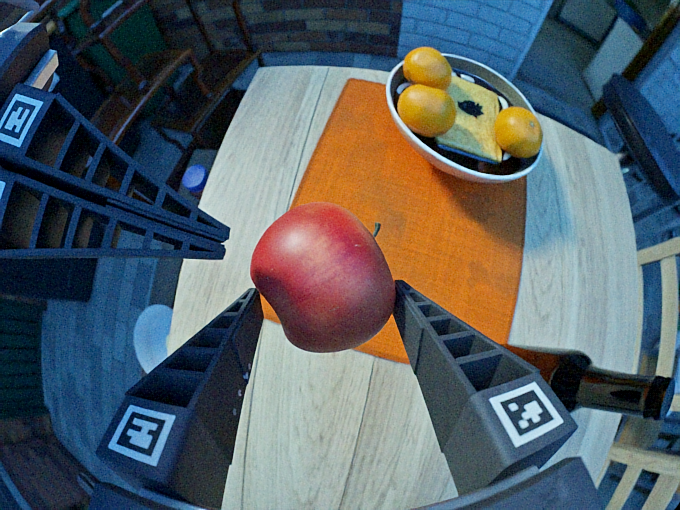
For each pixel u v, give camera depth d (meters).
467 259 0.288
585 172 0.313
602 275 0.271
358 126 0.337
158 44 1.057
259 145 0.343
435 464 0.234
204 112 0.804
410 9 0.941
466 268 0.286
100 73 0.472
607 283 0.267
